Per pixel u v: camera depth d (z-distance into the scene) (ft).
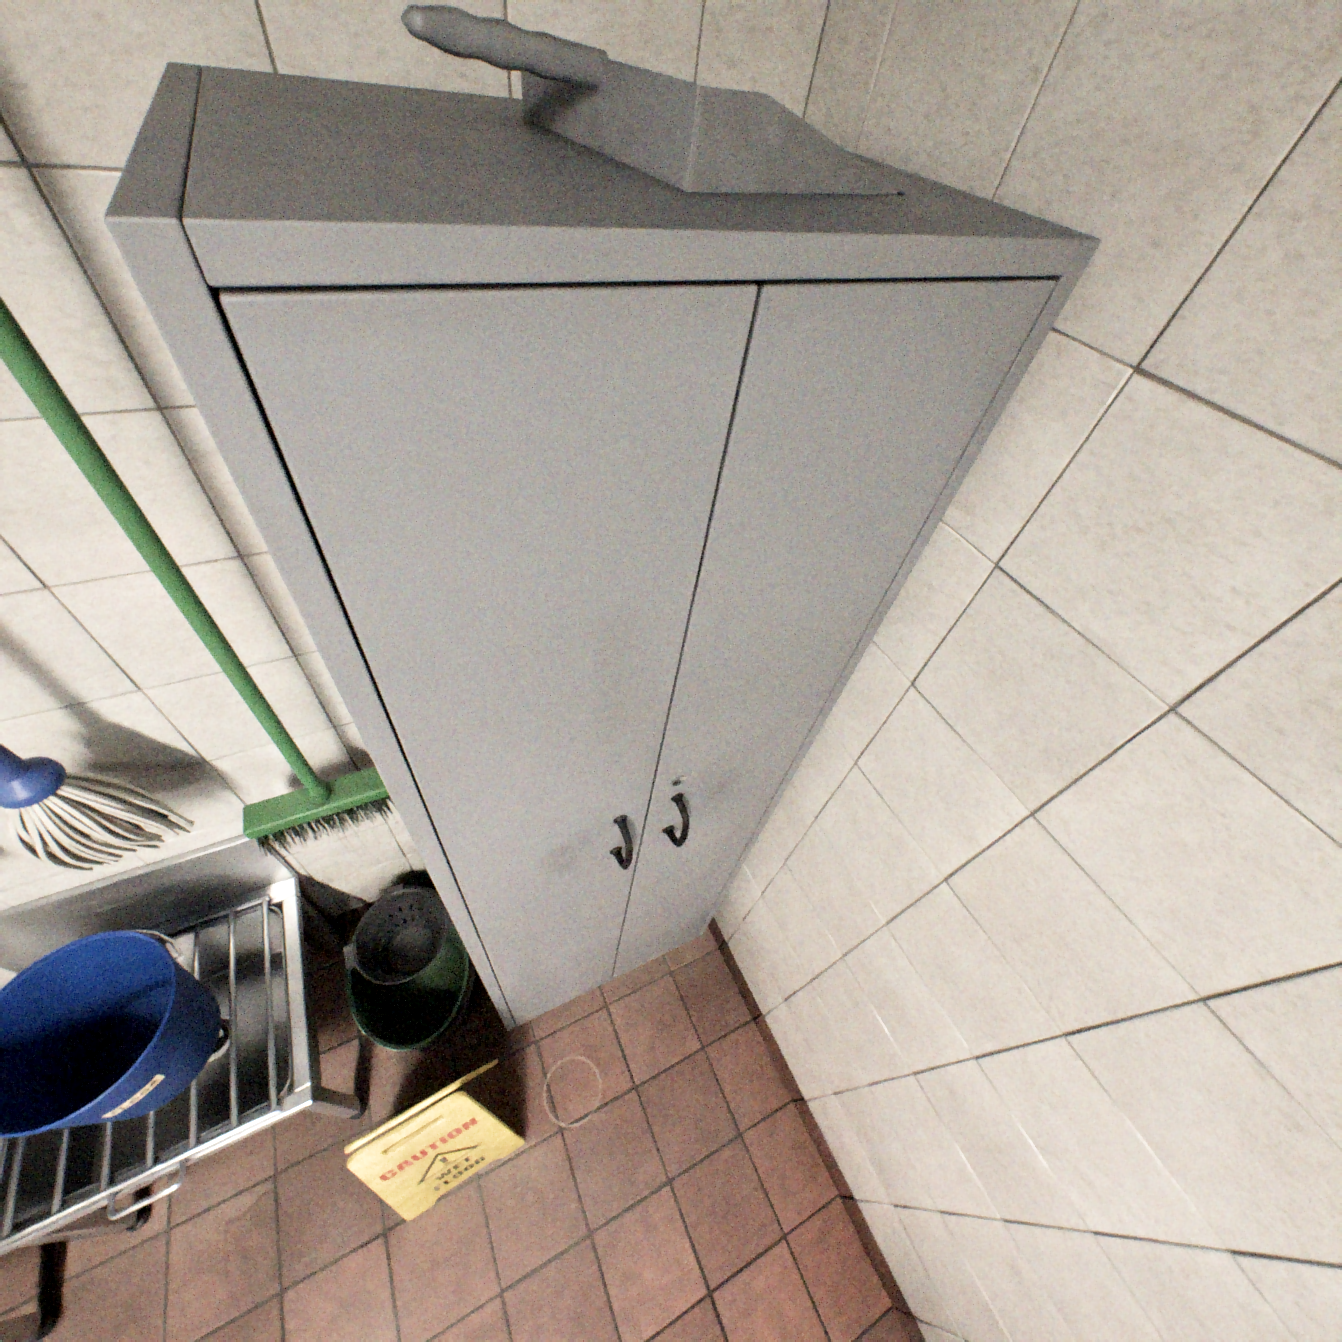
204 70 1.481
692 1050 5.177
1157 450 1.510
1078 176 1.511
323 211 0.802
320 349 0.876
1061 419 1.698
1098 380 1.589
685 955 5.695
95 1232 3.707
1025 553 1.898
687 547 1.552
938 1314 3.688
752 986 5.167
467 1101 3.382
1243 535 1.400
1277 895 1.524
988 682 2.152
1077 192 1.522
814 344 1.259
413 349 0.930
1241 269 1.288
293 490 1.015
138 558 2.352
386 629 1.312
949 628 2.254
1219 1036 1.743
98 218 1.656
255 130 1.089
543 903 3.069
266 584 2.672
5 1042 3.076
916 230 1.207
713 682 2.146
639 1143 4.709
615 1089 4.924
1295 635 1.363
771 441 1.408
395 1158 3.338
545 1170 4.535
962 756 2.352
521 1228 4.307
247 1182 4.296
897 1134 3.572
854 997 3.615
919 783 2.614
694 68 1.996
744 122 1.150
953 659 2.268
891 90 1.904
